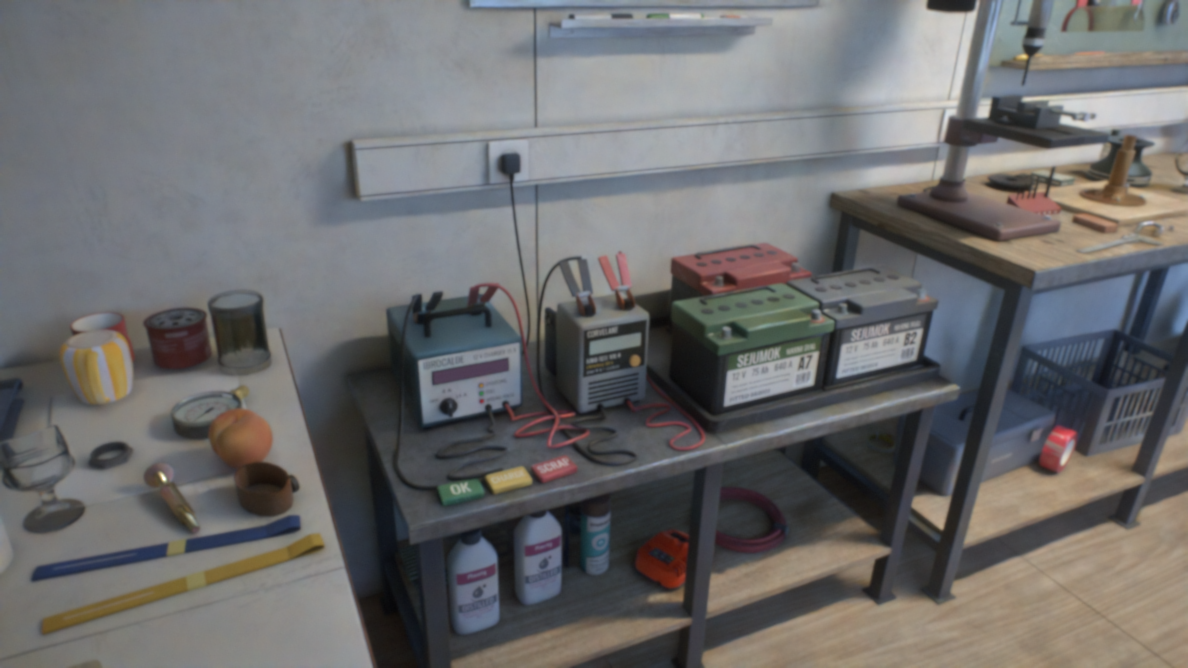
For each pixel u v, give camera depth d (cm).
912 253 234.6
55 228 139.9
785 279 183.7
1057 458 221.0
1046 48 221.7
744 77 186.9
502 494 136.9
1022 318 171.2
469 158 161.9
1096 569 215.9
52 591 94.9
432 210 167.6
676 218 194.5
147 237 146.7
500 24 158.4
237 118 145.2
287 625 91.1
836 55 195.4
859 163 212.3
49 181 136.8
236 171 148.6
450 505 133.9
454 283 176.3
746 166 197.1
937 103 211.3
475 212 171.8
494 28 158.2
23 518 106.6
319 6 143.6
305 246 159.4
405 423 156.5
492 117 165.2
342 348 171.2
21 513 107.5
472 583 162.3
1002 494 216.5
